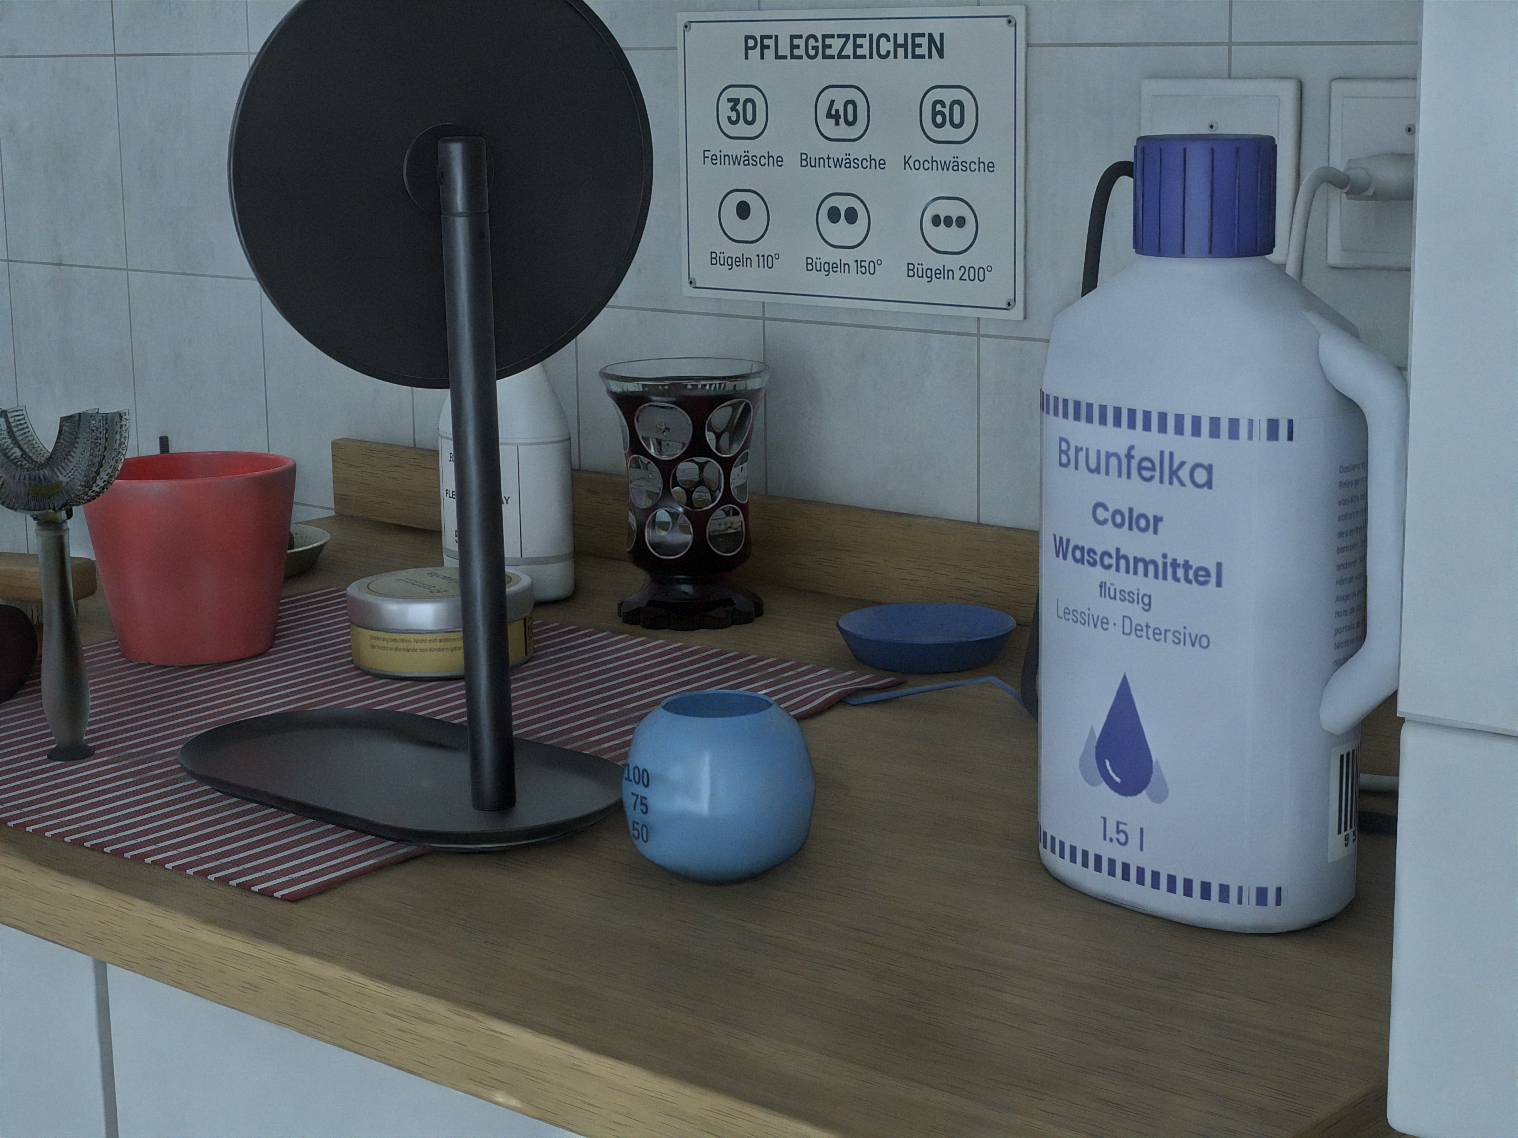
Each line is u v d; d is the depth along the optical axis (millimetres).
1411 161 1190
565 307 1058
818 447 1485
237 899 972
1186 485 893
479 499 1027
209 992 950
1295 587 887
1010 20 1349
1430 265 589
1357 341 877
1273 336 875
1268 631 890
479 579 1034
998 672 1298
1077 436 927
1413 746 613
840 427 1472
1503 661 593
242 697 1264
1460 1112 620
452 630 1279
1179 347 886
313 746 1152
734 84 1479
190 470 1389
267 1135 986
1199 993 864
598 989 876
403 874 999
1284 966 887
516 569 1459
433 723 1165
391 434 1723
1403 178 1183
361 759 1130
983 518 1417
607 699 1251
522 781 1093
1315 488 882
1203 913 917
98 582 1546
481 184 1005
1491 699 596
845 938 921
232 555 1311
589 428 1602
